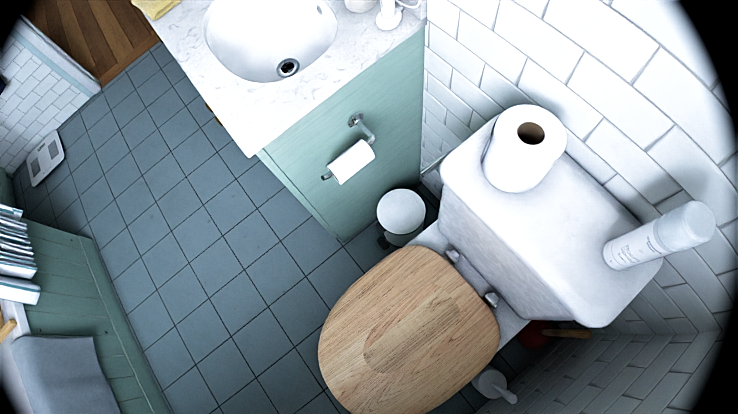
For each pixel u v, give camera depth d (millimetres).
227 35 865
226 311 1429
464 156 608
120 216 1676
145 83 1941
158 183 1693
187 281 1501
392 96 814
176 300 1483
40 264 1233
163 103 1858
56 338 1054
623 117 435
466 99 750
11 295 977
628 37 353
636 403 537
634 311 710
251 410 1290
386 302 888
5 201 1734
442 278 883
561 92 506
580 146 548
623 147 469
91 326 1280
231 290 1453
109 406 1060
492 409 1065
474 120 782
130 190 1714
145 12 802
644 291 633
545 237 542
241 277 1463
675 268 516
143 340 1453
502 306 883
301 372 1304
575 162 573
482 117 749
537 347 1150
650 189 471
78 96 1941
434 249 958
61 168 1869
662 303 601
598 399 653
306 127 697
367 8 676
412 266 906
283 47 899
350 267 1396
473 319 840
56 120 1948
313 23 864
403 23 660
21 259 1085
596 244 524
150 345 1440
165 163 1723
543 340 1119
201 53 733
